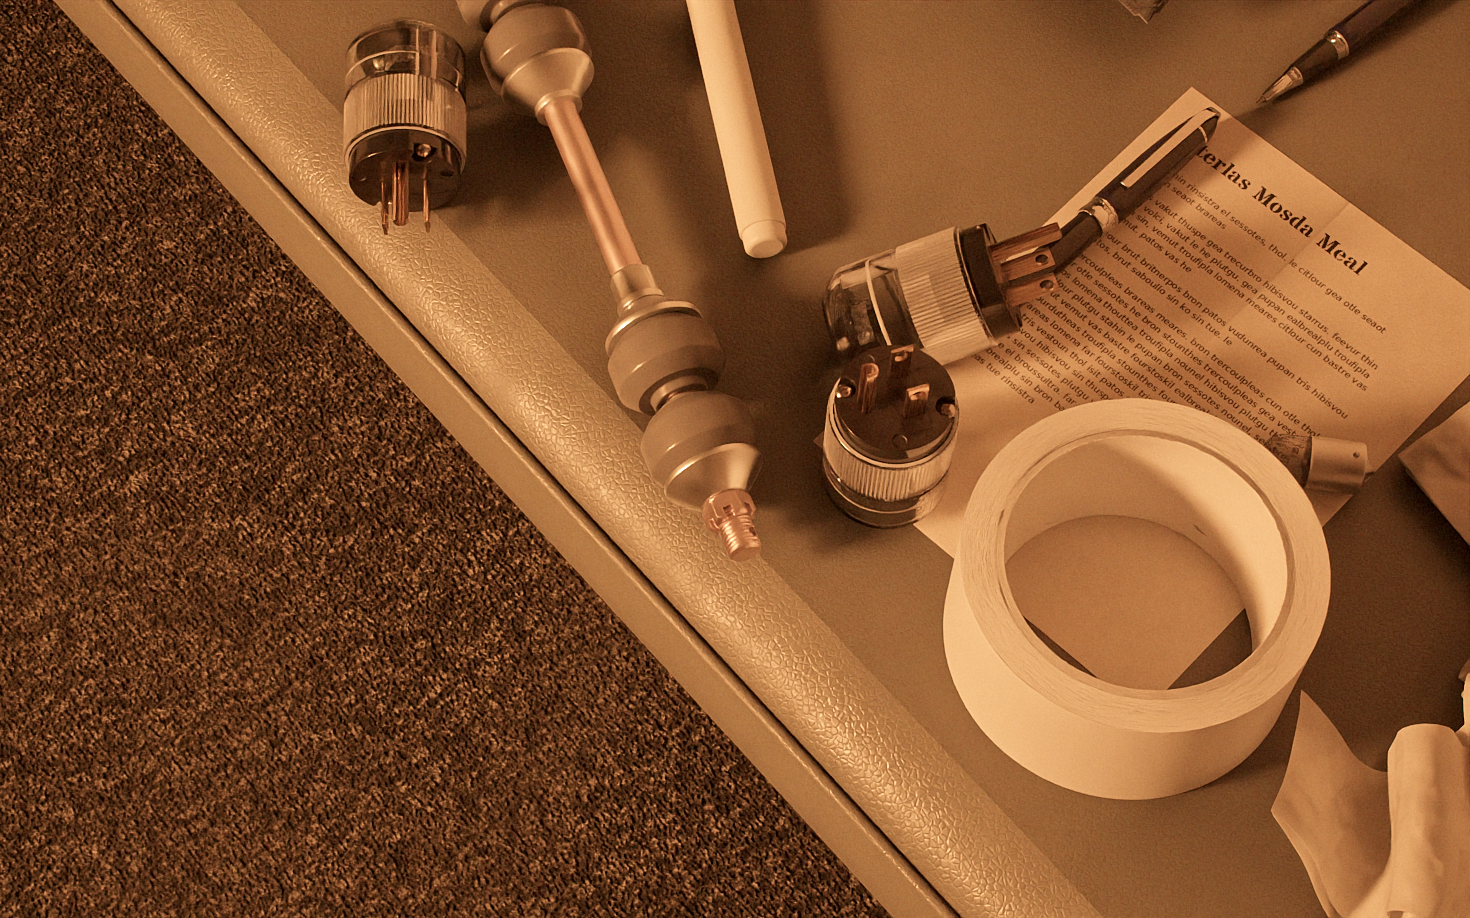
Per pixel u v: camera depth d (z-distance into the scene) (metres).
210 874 1.397
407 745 1.431
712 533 0.832
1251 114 0.905
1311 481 0.831
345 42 0.909
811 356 0.859
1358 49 0.918
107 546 1.479
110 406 1.518
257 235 1.571
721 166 0.891
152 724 1.433
